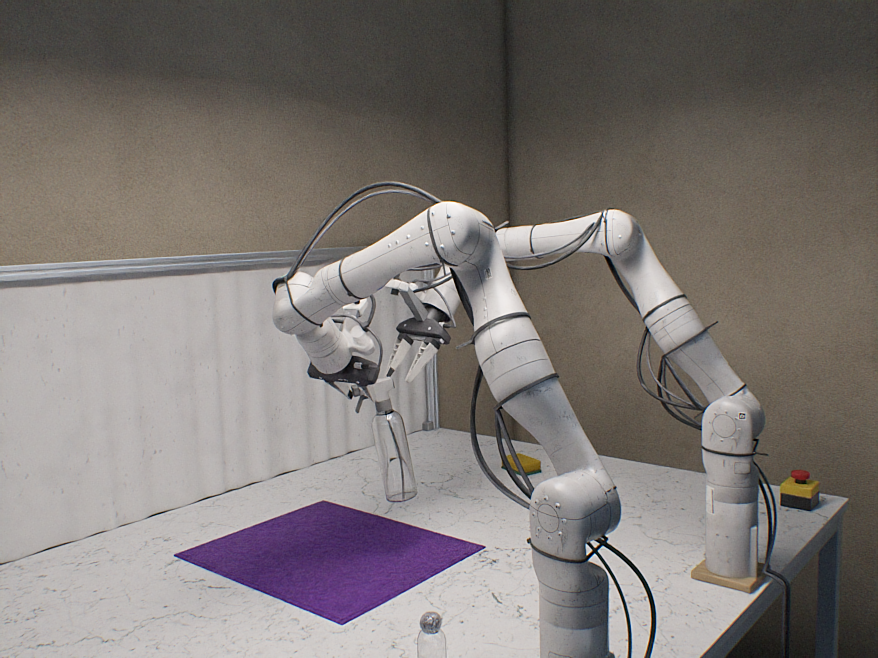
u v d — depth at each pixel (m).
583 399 2.928
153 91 1.977
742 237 2.469
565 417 1.081
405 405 2.654
